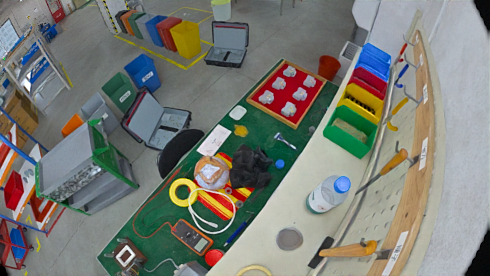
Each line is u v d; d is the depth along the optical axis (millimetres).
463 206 108
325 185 484
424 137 256
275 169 980
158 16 2726
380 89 704
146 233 829
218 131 1112
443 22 286
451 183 161
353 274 251
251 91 1250
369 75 702
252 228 500
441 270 83
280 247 444
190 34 2367
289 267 431
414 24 539
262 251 463
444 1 241
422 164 225
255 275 427
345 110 614
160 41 2803
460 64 199
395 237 194
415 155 268
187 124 2062
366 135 616
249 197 915
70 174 1031
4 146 902
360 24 966
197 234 798
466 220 88
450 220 124
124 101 2044
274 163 997
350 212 470
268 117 1142
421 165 227
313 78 1246
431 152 219
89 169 1103
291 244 449
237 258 457
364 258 260
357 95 680
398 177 331
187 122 2000
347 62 2116
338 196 449
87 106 1881
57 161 1117
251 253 462
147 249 784
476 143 120
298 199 533
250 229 499
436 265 98
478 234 53
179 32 2519
